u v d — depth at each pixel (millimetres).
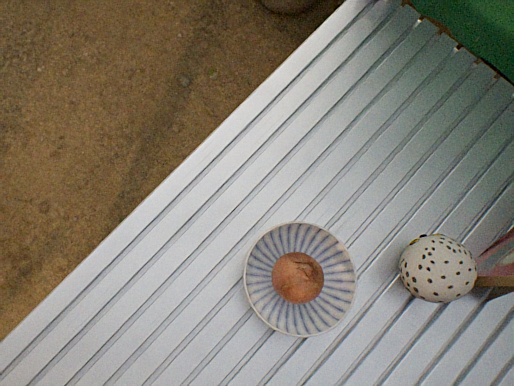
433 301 620
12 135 1674
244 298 683
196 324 674
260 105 753
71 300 683
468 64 768
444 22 780
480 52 763
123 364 664
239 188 721
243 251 698
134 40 1760
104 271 705
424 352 664
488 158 730
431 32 782
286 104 753
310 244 681
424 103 752
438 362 662
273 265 682
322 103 753
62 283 689
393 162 729
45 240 1583
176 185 723
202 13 1786
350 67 768
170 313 678
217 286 687
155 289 686
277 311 659
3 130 1679
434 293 604
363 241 701
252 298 645
